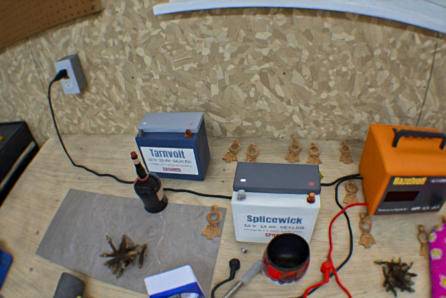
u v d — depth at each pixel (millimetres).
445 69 522
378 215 524
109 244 549
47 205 647
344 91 649
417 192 458
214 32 610
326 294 425
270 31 586
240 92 709
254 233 509
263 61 640
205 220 588
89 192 677
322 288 436
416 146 481
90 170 737
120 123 846
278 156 723
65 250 533
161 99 762
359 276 438
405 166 444
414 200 474
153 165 671
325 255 490
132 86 746
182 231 570
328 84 646
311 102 690
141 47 660
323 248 503
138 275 490
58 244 545
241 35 605
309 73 638
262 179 472
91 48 676
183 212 610
